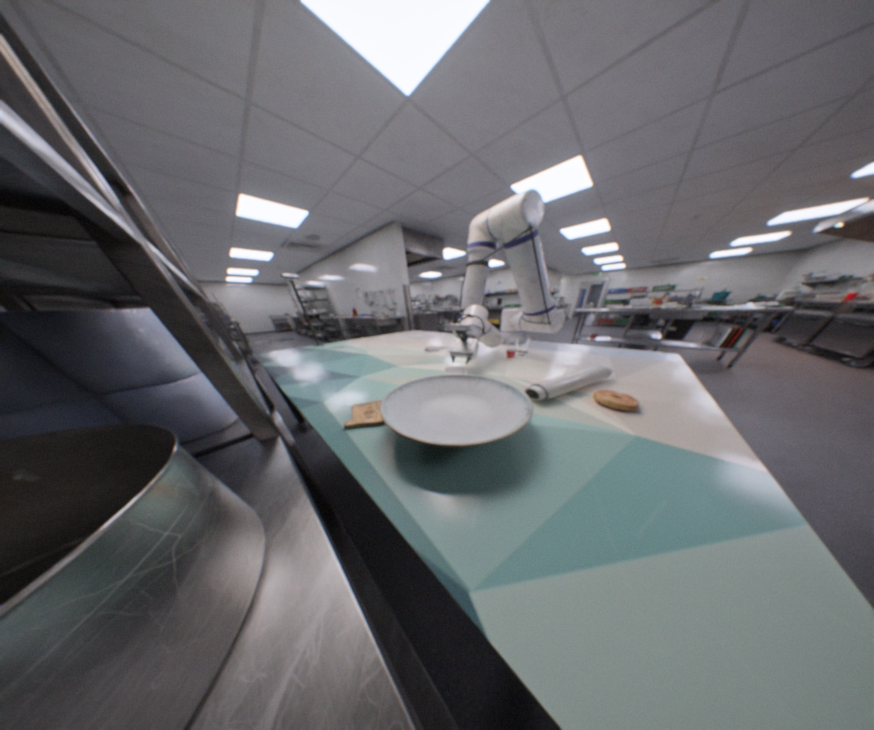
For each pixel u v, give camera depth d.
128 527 0.125
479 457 0.332
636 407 0.439
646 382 0.601
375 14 0.724
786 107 1.154
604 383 0.605
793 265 5.174
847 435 1.144
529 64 0.898
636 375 0.658
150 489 0.143
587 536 0.216
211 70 0.876
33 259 0.413
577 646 0.147
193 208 2.009
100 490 0.248
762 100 1.107
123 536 0.122
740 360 2.504
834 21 0.794
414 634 0.507
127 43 0.779
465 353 0.686
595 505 0.248
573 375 0.551
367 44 0.806
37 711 0.089
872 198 2.353
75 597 0.102
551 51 0.854
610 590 0.175
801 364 2.288
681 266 6.365
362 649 0.168
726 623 0.155
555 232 3.113
